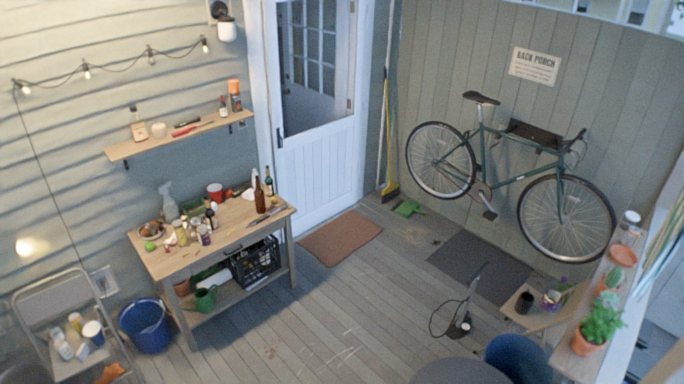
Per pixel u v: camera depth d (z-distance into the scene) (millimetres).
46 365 1638
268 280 2504
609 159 2222
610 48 1967
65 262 1859
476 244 3191
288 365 2198
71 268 1739
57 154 1626
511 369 1975
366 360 2246
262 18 2142
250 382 2089
